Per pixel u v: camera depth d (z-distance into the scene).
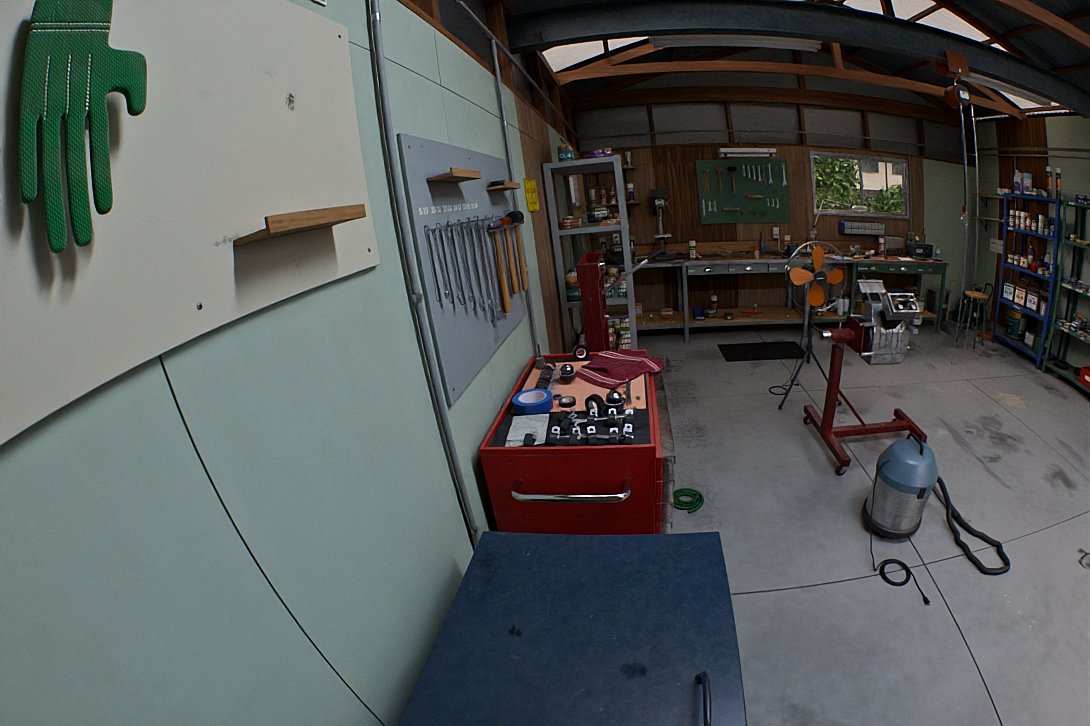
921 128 3.323
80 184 0.187
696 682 0.505
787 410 2.880
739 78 3.814
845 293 4.419
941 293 3.551
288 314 0.514
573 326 3.041
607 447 1.022
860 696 0.951
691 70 3.098
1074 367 2.071
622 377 1.413
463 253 1.102
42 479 0.184
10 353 0.157
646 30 1.654
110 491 0.252
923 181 3.584
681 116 4.152
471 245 1.160
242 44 0.352
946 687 0.802
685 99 3.991
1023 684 0.599
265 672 0.385
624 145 4.425
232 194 0.392
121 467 0.268
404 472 0.794
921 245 3.638
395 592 0.711
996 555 1.172
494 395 1.342
